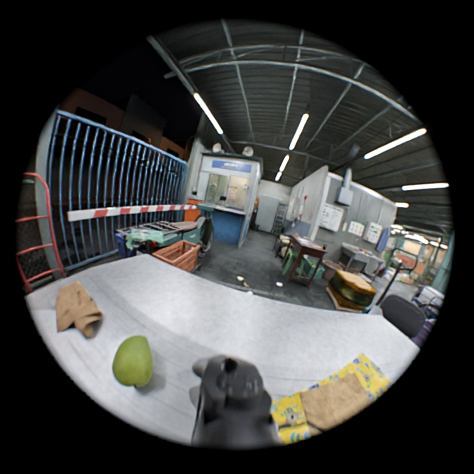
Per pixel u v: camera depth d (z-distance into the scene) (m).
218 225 3.468
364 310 1.199
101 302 0.257
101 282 0.326
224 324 0.364
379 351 0.206
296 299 1.642
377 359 0.177
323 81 1.284
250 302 0.529
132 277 0.443
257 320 0.414
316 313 0.494
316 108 2.180
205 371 0.084
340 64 0.736
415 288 2.179
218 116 3.373
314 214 2.601
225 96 2.367
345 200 2.175
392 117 1.129
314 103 2.028
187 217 3.052
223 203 3.306
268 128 3.814
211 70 1.488
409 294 1.787
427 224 3.540
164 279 0.525
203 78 1.712
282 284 2.002
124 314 0.264
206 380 0.070
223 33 0.640
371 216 2.200
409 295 1.733
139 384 0.108
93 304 0.225
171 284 0.507
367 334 0.312
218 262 2.339
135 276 0.458
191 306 0.411
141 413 0.069
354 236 2.431
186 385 0.153
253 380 0.076
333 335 0.338
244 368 0.100
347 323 0.406
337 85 1.226
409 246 3.177
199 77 1.674
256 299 0.563
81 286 0.247
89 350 0.124
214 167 3.126
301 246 1.887
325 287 2.058
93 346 0.138
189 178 2.934
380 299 0.890
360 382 0.129
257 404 0.051
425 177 1.796
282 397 0.144
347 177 2.069
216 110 3.020
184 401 0.119
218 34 0.656
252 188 3.043
